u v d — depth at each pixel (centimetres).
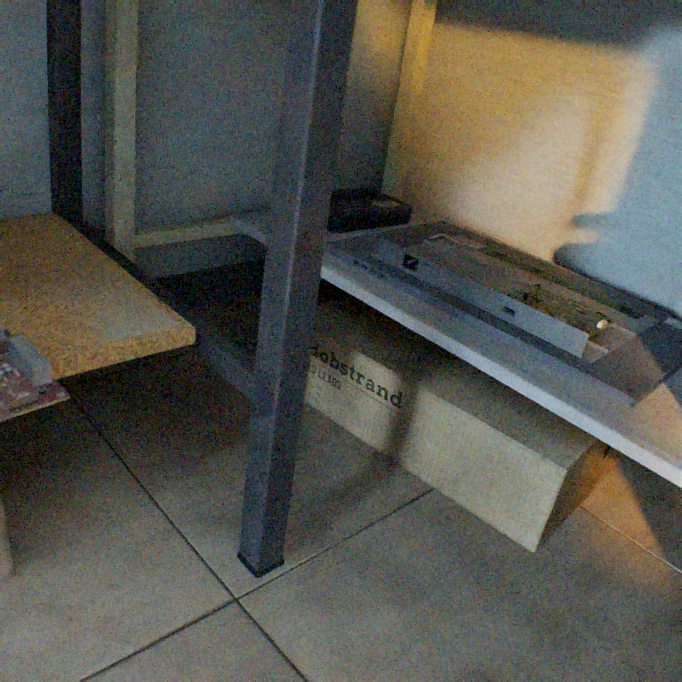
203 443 85.2
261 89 110.6
